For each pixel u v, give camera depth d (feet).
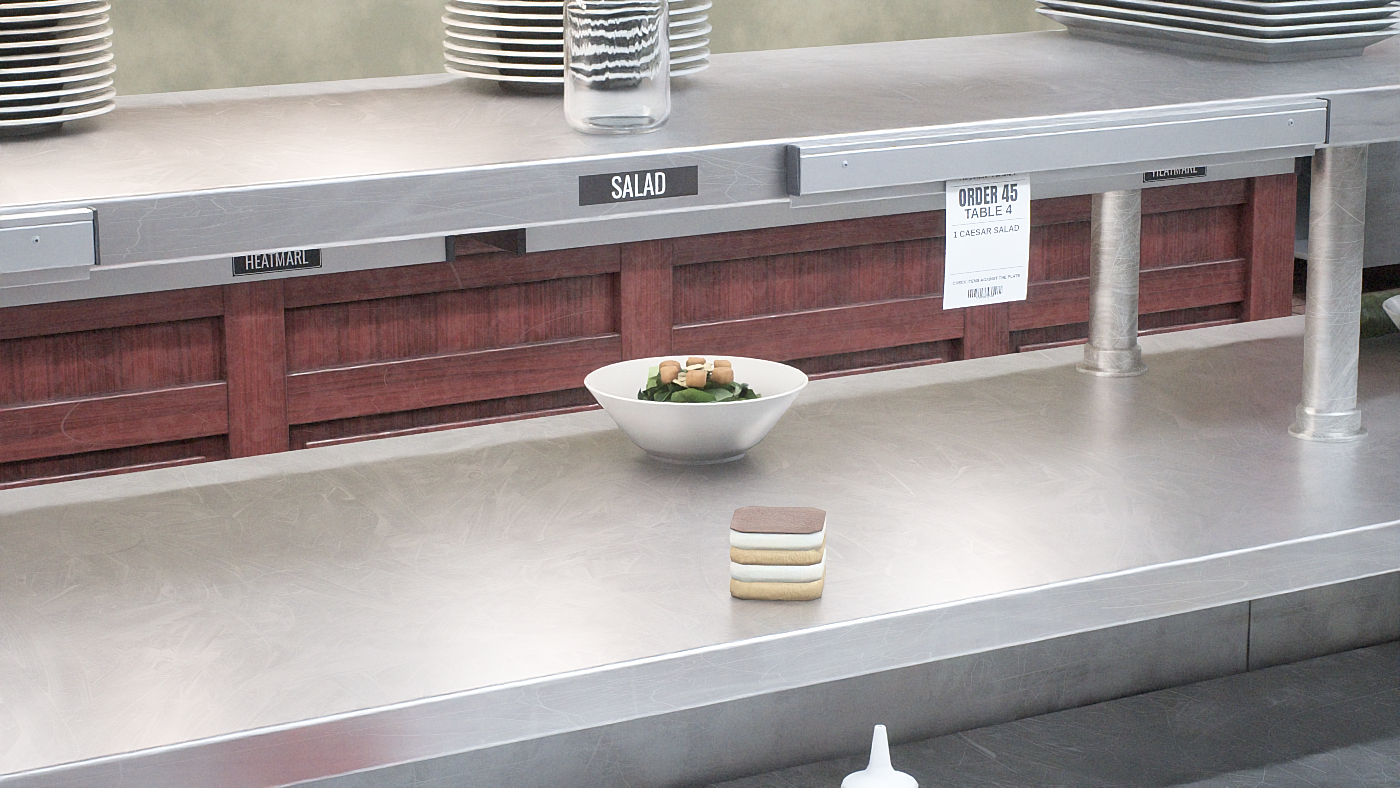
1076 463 8.655
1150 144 7.914
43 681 6.751
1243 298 16.779
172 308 13.561
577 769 8.030
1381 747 8.466
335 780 7.664
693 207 7.303
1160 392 9.549
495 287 14.453
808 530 7.297
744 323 15.132
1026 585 7.452
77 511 8.191
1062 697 8.841
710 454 8.618
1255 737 8.553
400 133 7.501
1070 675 8.841
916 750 8.461
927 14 15.377
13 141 7.396
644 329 14.830
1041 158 7.742
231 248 6.711
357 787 7.700
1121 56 9.084
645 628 7.118
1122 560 7.666
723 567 7.622
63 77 7.410
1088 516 8.086
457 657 6.907
